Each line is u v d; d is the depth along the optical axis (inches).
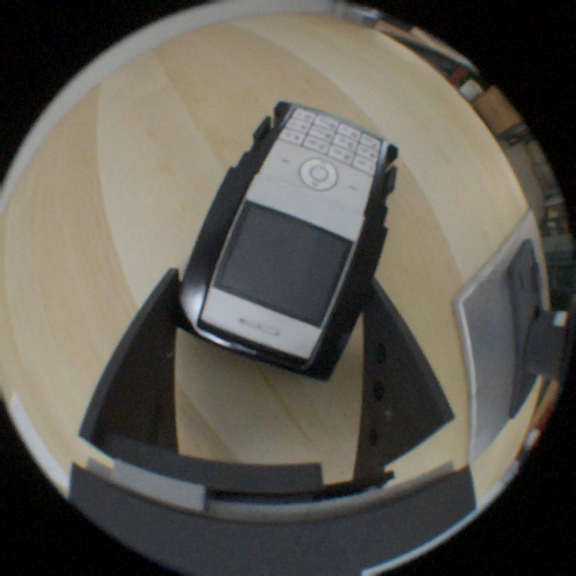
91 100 3.75
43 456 3.95
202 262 3.28
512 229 4.45
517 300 3.73
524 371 3.64
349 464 4.40
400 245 4.29
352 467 4.41
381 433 2.63
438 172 4.29
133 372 2.11
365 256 3.35
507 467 5.26
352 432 4.37
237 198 3.27
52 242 3.97
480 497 5.34
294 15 3.89
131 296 4.13
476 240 4.37
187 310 3.29
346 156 3.44
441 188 4.30
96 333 4.11
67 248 4.01
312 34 4.01
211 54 3.95
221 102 4.07
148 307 2.67
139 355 2.30
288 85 4.10
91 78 2.89
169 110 4.02
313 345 3.41
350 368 4.32
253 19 3.85
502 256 4.03
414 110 4.23
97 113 3.85
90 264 4.07
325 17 3.94
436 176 4.29
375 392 3.07
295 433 4.32
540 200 42.65
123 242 4.09
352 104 4.17
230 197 3.26
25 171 3.60
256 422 4.28
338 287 3.40
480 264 4.39
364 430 3.19
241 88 4.07
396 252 4.29
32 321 3.97
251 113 4.11
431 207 4.30
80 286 4.07
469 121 4.31
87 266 4.06
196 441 4.26
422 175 4.27
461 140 4.30
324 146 3.42
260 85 4.08
